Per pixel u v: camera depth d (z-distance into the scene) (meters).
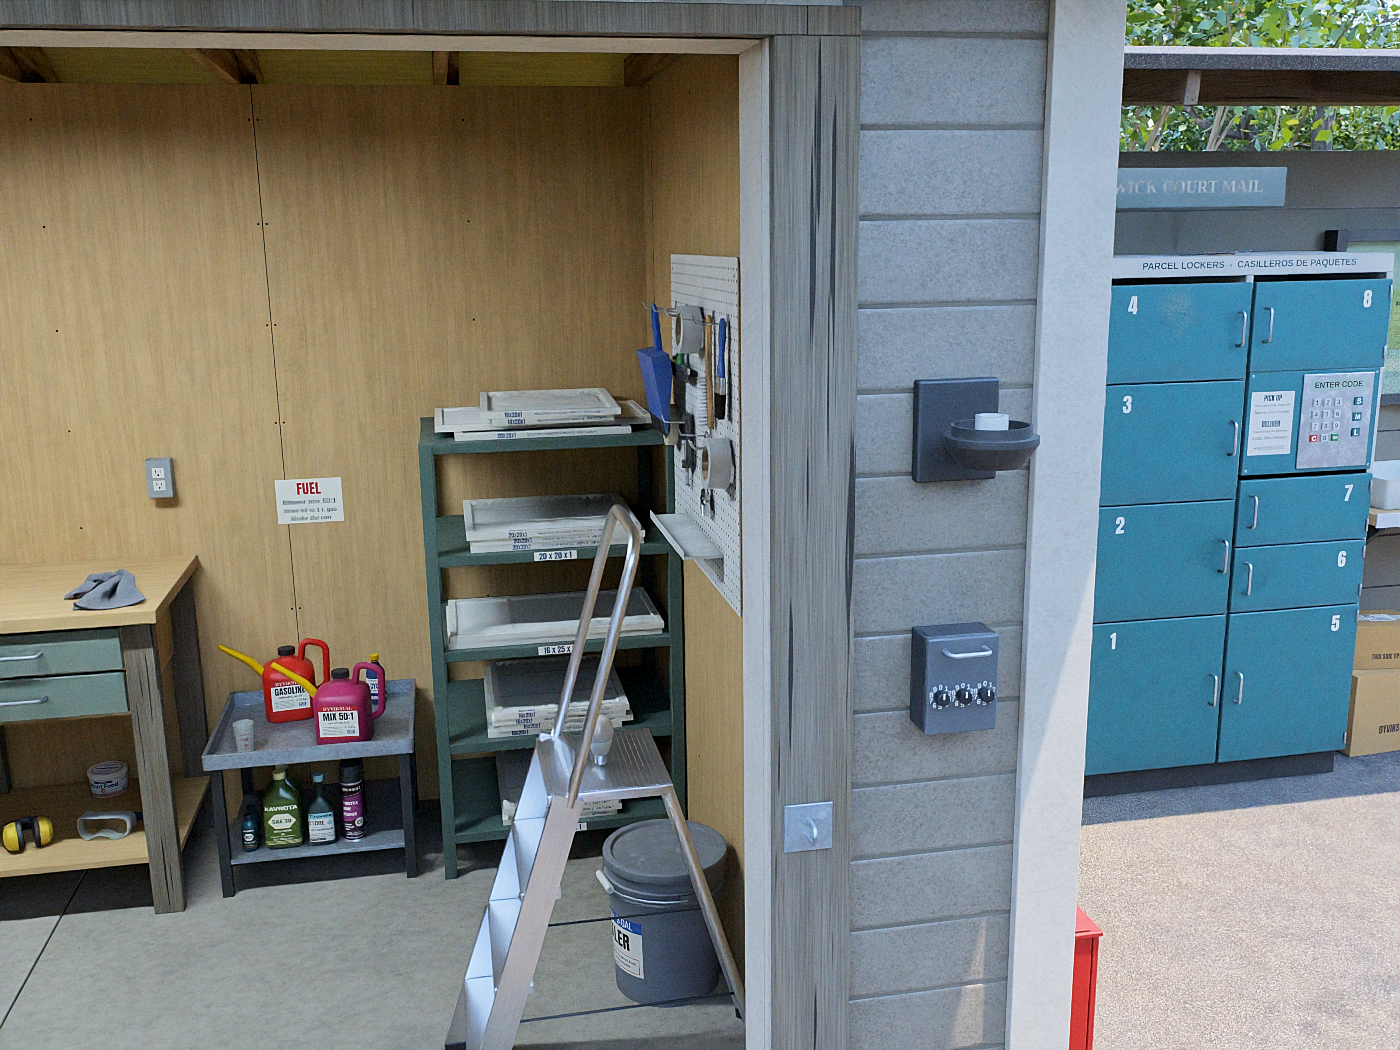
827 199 1.380
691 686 3.696
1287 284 3.929
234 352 3.892
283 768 3.769
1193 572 4.081
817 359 1.416
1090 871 3.761
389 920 3.552
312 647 4.130
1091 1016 1.982
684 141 3.337
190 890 3.735
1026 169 1.455
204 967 3.337
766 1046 1.625
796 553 1.460
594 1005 3.144
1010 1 1.412
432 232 3.928
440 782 3.704
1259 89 4.241
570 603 3.994
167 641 3.903
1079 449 1.525
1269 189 4.416
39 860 3.549
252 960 3.365
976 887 1.646
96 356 3.819
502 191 3.942
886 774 1.586
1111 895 3.624
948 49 1.409
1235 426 3.962
